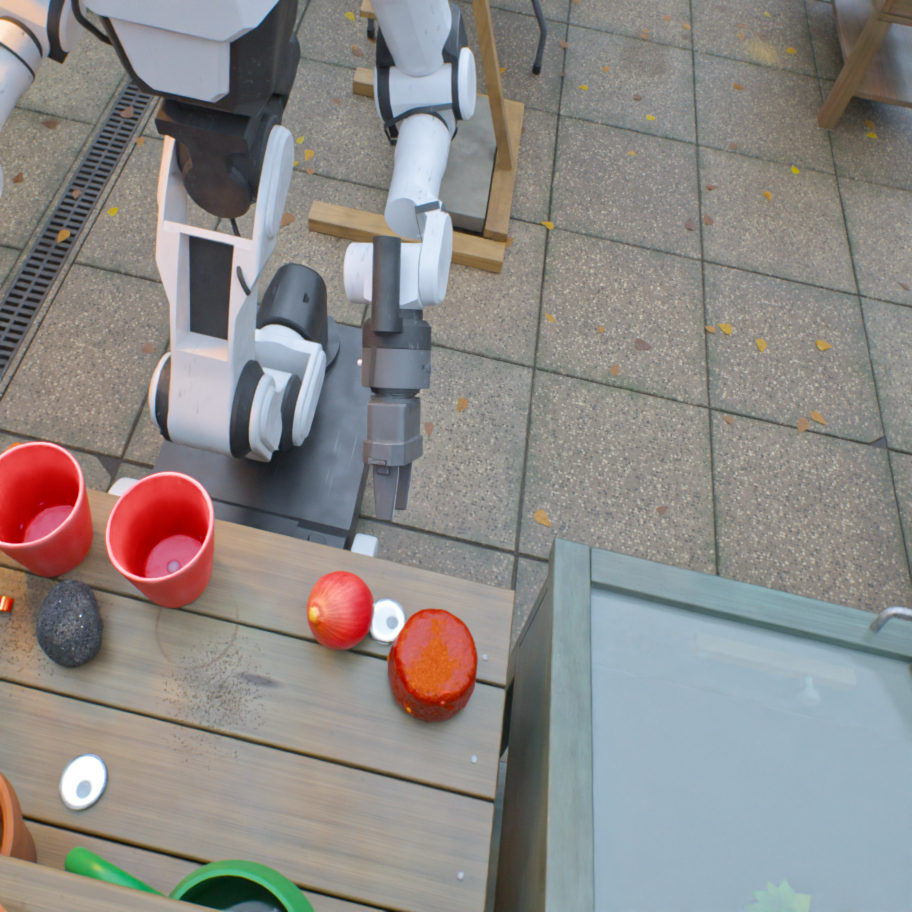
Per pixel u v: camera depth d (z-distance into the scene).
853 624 0.870
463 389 2.018
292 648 0.804
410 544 1.784
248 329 1.195
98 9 0.822
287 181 1.135
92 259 2.125
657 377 2.098
